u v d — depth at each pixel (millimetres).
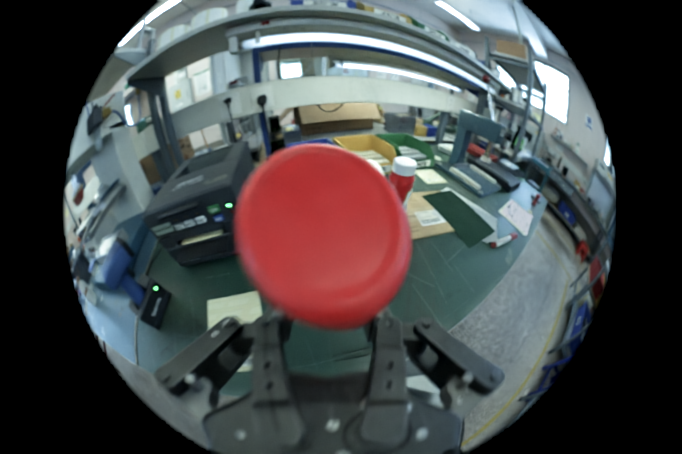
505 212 403
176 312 187
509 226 357
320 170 53
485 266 273
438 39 287
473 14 855
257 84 462
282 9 172
